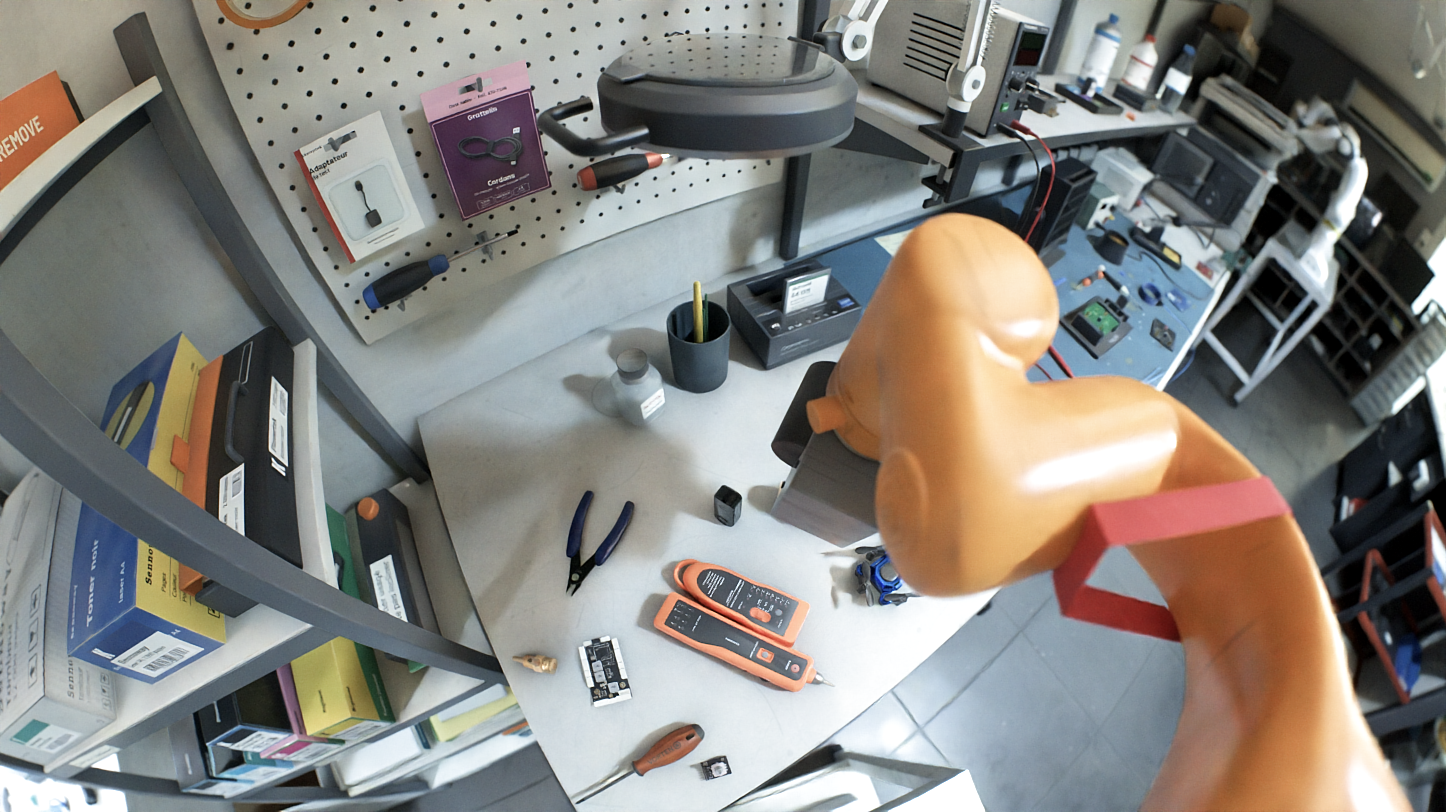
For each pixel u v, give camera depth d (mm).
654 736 413
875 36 501
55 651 112
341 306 441
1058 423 145
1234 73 1425
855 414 252
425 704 483
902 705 1185
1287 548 92
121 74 124
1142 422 147
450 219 445
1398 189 1170
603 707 426
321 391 488
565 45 380
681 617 459
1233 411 1852
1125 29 846
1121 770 999
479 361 627
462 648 449
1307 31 1304
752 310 645
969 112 469
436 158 389
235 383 281
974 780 1046
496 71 340
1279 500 102
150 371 256
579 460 586
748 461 594
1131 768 996
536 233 525
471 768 935
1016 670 1226
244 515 237
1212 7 986
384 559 523
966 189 490
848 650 468
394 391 566
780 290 670
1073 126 578
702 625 456
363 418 520
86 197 154
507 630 463
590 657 453
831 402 263
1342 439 1780
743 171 631
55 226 136
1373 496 1232
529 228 514
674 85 220
